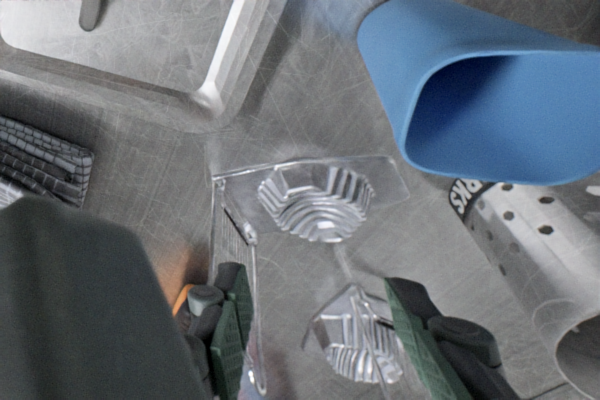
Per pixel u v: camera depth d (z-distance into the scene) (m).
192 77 0.291
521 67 0.174
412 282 0.152
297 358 0.400
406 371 0.352
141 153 0.348
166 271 0.413
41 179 0.337
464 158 0.167
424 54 0.157
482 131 0.177
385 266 0.308
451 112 0.192
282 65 0.263
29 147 0.361
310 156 0.287
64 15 0.308
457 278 0.289
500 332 0.297
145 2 0.277
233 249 0.361
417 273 0.300
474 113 0.186
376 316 0.307
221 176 0.322
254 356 0.425
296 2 0.241
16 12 0.324
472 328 0.121
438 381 0.110
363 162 0.270
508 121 0.174
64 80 0.325
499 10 0.206
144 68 0.303
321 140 0.278
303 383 0.416
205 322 0.146
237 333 0.150
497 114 0.179
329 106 0.264
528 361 0.300
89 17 0.290
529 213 0.201
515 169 0.158
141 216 0.387
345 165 0.276
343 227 0.279
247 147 0.304
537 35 0.145
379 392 0.378
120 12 0.288
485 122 0.180
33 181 0.331
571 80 0.151
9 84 0.370
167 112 0.298
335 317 0.346
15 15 0.326
